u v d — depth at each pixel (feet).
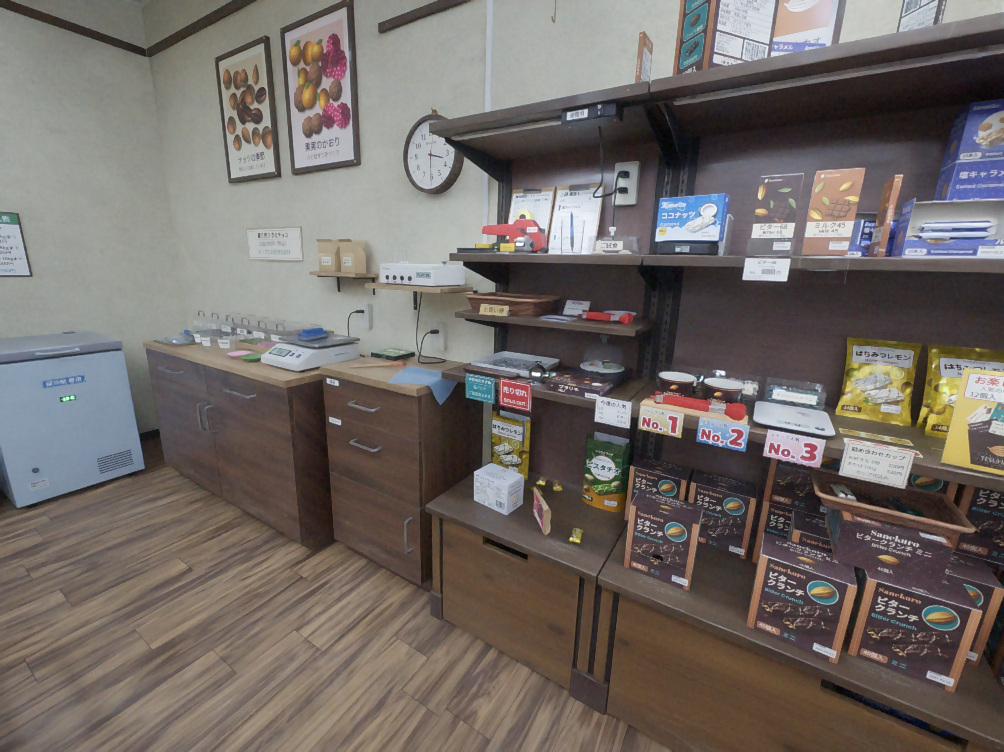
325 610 5.152
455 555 4.726
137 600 5.227
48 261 8.031
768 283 3.798
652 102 3.021
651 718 3.775
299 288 7.552
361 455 5.372
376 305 6.595
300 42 6.355
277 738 3.763
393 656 4.575
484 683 4.306
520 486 4.685
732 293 3.961
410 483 4.977
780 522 3.743
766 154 3.636
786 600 3.030
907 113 3.149
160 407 7.723
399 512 5.181
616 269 4.485
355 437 5.370
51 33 7.644
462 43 5.015
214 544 6.283
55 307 8.201
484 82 4.958
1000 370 2.979
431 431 4.944
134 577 5.599
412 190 5.810
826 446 2.882
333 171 6.555
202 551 6.127
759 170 3.683
